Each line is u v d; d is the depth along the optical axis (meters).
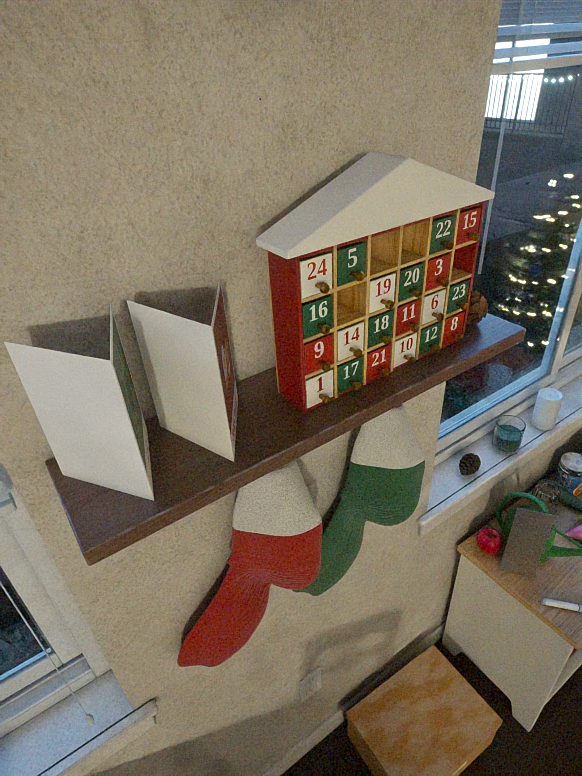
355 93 0.624
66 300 0.534
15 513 0.722
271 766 1.453
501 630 1.482
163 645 0.902
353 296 0.639
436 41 0.659
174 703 1.009
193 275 0.607
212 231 0.596
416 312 0.692
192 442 0.613
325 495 0.988
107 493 0.549
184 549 0.819
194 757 1.161
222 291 0.641
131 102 0.486
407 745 1.410
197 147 0.541
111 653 0.830
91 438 0.513
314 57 0.572
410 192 0.577
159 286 0.588
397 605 1.467
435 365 0.728
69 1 0.425
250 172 0.590
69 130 0.466
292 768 1.516
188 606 0.893
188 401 0.572
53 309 0.530
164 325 0.524
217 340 0.514
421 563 1.430
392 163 0.557
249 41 0.523
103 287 0.550
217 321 0.526
